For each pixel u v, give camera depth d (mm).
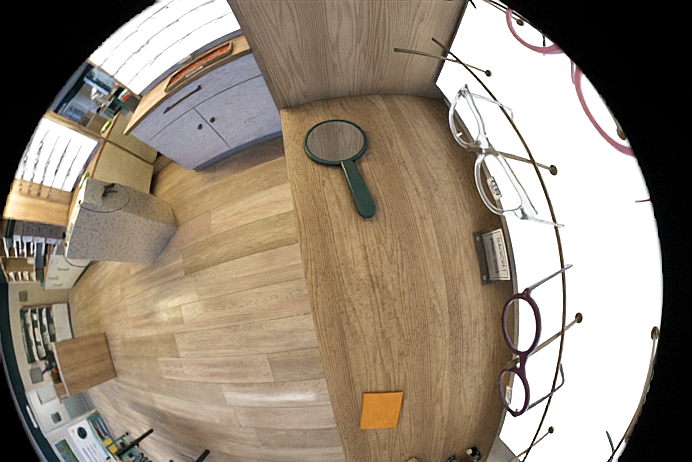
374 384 308
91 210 389
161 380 1228
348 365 311
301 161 303
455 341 293
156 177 1156
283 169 1054
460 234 284
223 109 624
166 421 1269
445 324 294
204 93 464
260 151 1061
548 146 79
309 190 304
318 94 274
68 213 475
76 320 1540
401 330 301
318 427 1106
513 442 182
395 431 309
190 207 1122
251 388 1133
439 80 196
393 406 303
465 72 124
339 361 312
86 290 1395
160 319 1188
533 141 99
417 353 300
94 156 417
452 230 286
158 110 403
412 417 305
